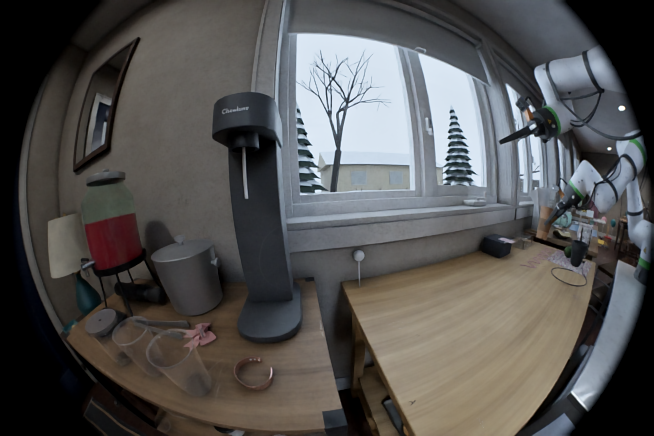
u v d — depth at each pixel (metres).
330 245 0.537
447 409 0.129
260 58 0.389
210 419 0.100
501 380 0.131
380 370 0.247
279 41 0.416
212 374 0.180
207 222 0.472
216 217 0.475
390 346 0.295
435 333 0.303
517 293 0.330
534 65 0.540
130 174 0.375
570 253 0.333
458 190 0.760
